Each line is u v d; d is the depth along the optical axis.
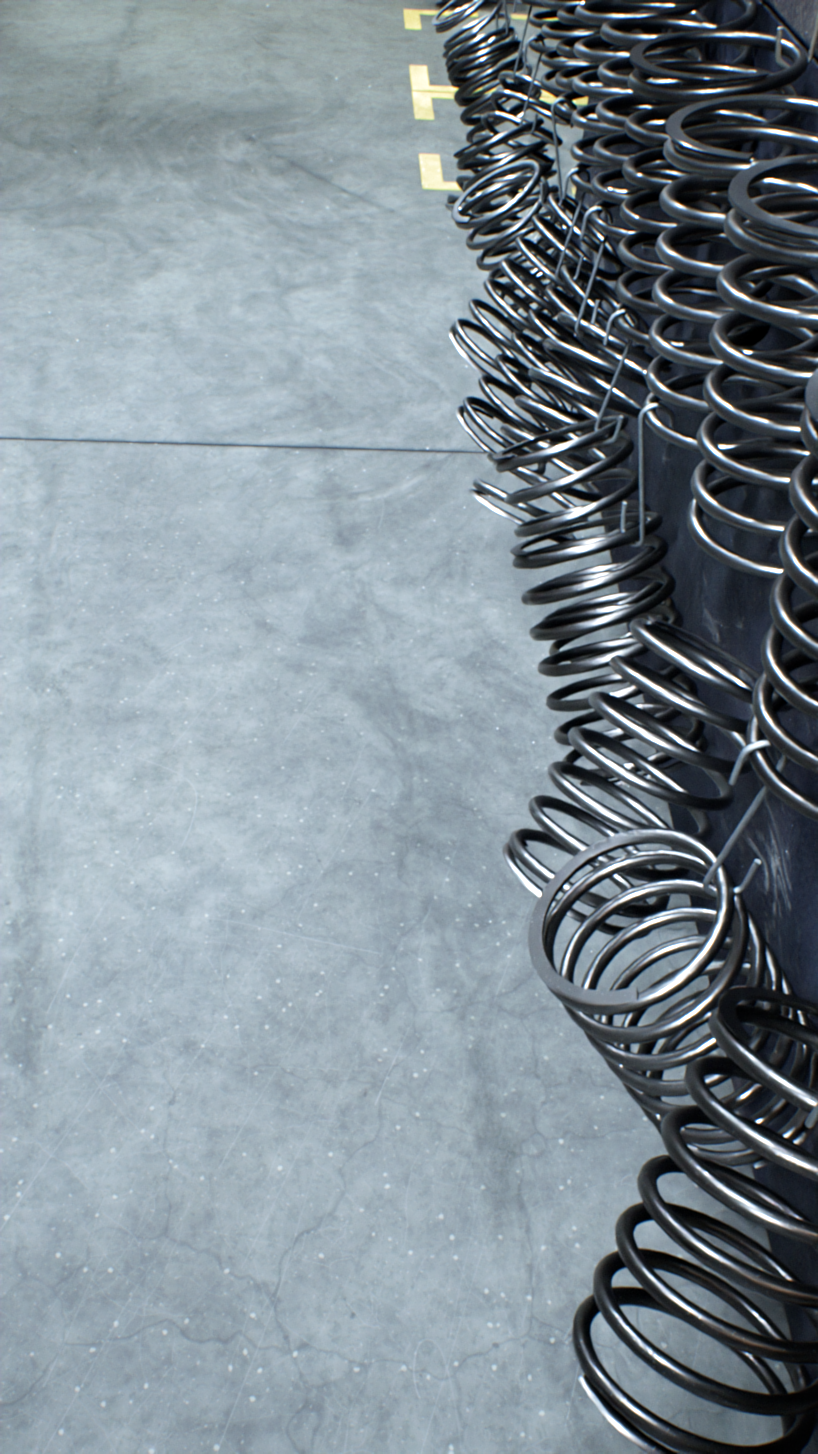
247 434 1.874
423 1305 0.941
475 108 1.283
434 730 1.412
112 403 1.923
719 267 0.516
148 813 1.297
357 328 2.157
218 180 2.644
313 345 2.101
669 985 0.450
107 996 1.129
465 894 1.238
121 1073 1.072
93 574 1.597
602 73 0.686
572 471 0.876
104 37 3.390
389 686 1.465
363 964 1.169
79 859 1.246
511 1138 1.046
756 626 0.857
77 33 3.406
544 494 0.723
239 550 1.652
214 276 2.285
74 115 2.905
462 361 2.086
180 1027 1.109
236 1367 0.902
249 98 3.064
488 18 1.435
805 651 0.371
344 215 2.535
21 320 2.115
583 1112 1.067
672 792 0.556
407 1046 1.106
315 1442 0.868
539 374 0.808
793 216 0.496
